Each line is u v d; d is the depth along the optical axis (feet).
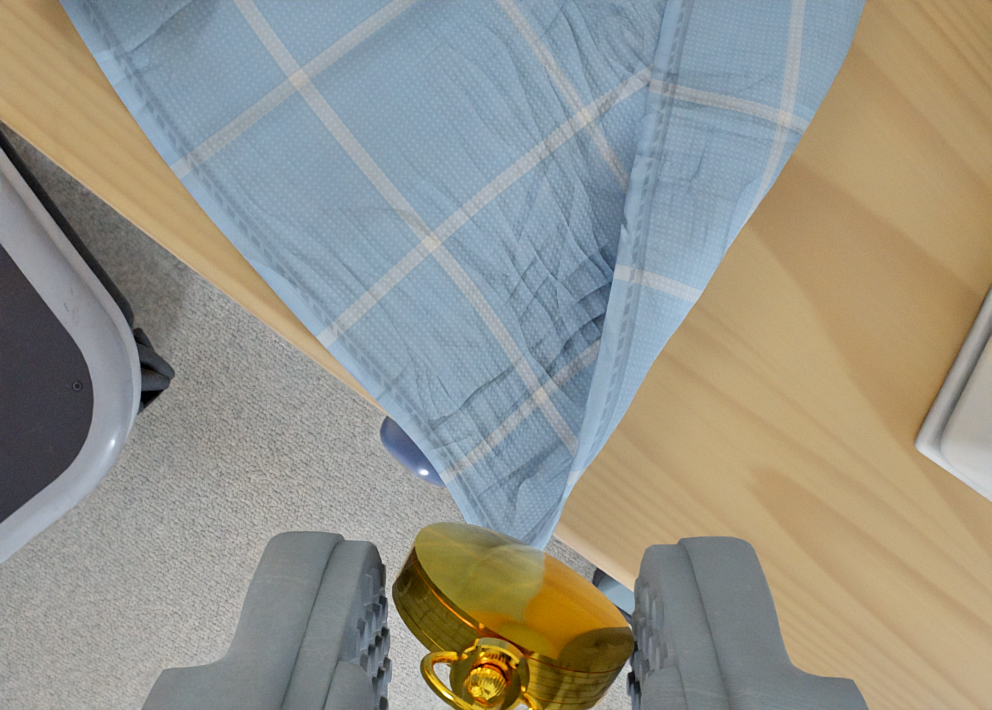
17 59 0.637
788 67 0.745
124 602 3.271
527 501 0.781
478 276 0.752
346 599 0.276
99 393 2.395
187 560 3.318
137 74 0.656
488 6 0.724
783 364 0.844
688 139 0.749
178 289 3.194
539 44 0.739
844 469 0.879
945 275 0.885
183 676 0.238
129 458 3.217
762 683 0.234
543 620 0.307
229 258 0.699
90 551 3.215
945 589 0.940
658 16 0.764
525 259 0.761
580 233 0.767
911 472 0.904
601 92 0.756
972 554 0.945
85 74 0.652
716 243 0.743
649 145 0.752
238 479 3.334
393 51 0.707
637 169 0.750
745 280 0.822
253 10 0.677
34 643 3.194
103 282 2.816
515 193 0.747
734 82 0.748
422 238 0.736
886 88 0.839
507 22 0.730
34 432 2.356
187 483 3.285
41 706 3.226
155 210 0.680
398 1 0.703
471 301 0.753
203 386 3.259
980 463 0.813
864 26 0.825
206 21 0.667
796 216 0.828
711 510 0.842
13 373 2.323
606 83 0.755
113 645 3.277
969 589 0.951
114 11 0.647
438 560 0.318
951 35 0.854
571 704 0.302
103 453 2.427
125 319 2.651
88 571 3.221
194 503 3.300
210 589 3.354
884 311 0.868
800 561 0.879
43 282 2.320
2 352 2.308
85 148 0.660
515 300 0.763
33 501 2.378
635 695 0.321
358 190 0.717
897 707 0.945
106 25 0.646
